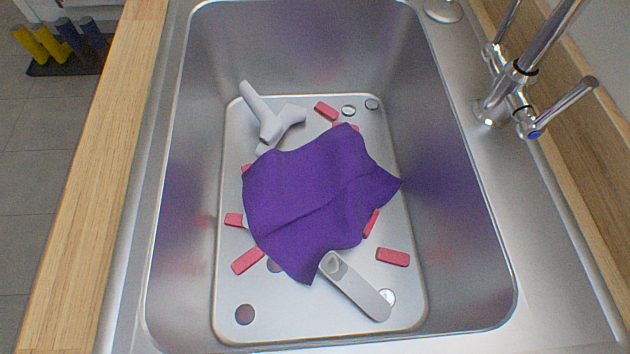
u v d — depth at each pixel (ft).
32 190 4.389
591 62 1.293
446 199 1.561
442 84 1.573
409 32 1.927
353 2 1.881
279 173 1.965
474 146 1.384
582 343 1.028
